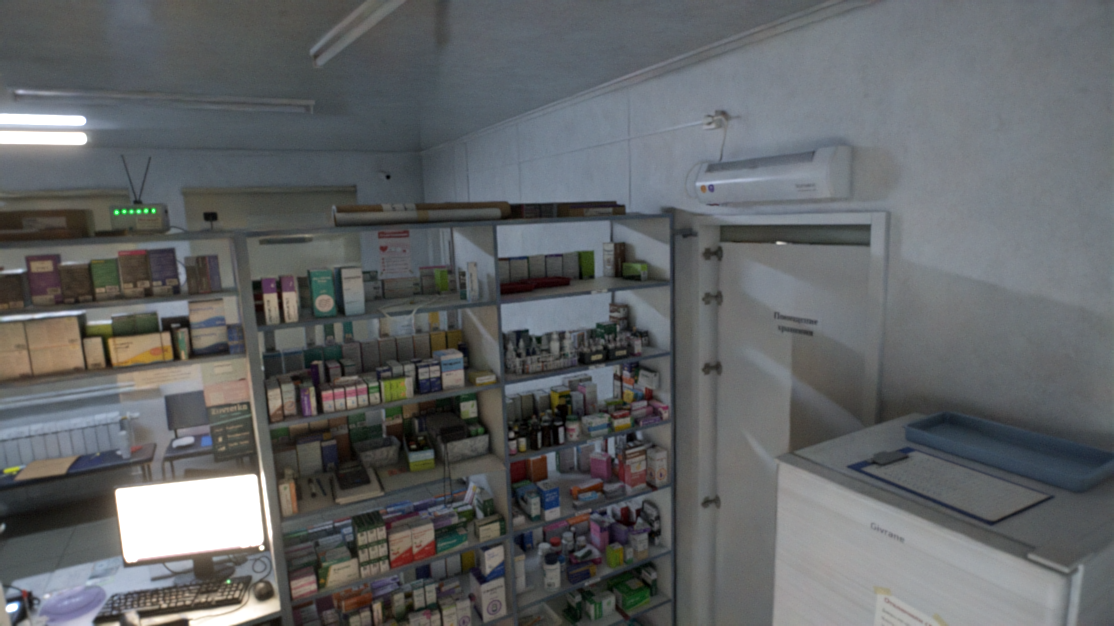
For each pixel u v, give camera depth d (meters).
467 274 2.121
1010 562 1.042
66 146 4.373
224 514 2.066
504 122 4.031
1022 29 1.472
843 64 1.897
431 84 2.873
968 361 1.671
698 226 2.511
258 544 2.096
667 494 2.706
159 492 2.019
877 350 1.874
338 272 1.939
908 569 1.207
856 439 1.582
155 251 1.881
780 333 2.315
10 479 4.165
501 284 2.433
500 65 2.564
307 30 1.995
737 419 2.568
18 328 1.726
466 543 2.229
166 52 2.171
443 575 2.575
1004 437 1.529
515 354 2.346
